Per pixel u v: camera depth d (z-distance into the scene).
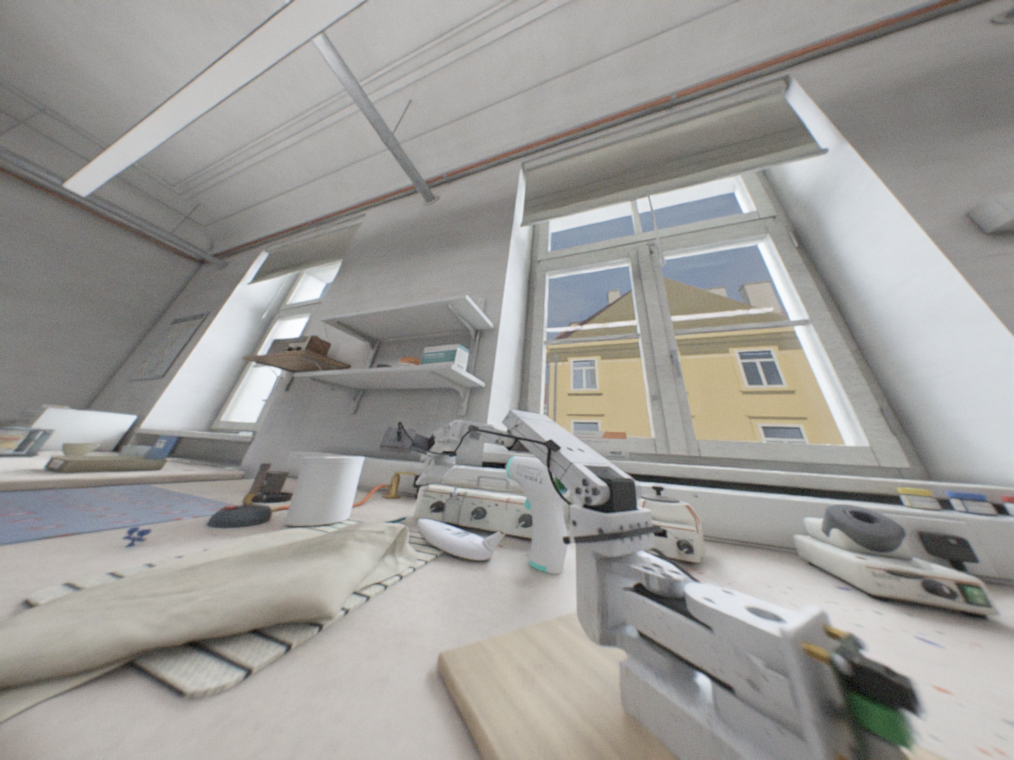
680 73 1.282
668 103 1.236
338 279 1.587
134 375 1.955
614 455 0.732
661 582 0.150
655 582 0.152
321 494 0.416
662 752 0.117
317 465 0.431
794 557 0.419
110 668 0.144
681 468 0.615
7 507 0.398
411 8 1.187
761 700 0.106
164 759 0.109
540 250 1.536
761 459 0.808
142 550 0.293
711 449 0.859
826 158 0.939
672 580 0.150
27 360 1.814
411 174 1.460
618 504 0.184
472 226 1.361
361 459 0.479
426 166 1.792
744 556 0.407
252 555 0.254
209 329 1.914
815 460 0.767
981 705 0.163
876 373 0.817
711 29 1.183
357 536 0.283
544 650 0.173
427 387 0.955
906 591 0.285
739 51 1.203
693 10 1.143
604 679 0.154
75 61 1.436
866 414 0.773
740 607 0.127
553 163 1.424
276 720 0.127
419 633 0.192
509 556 0.345
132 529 0.307
